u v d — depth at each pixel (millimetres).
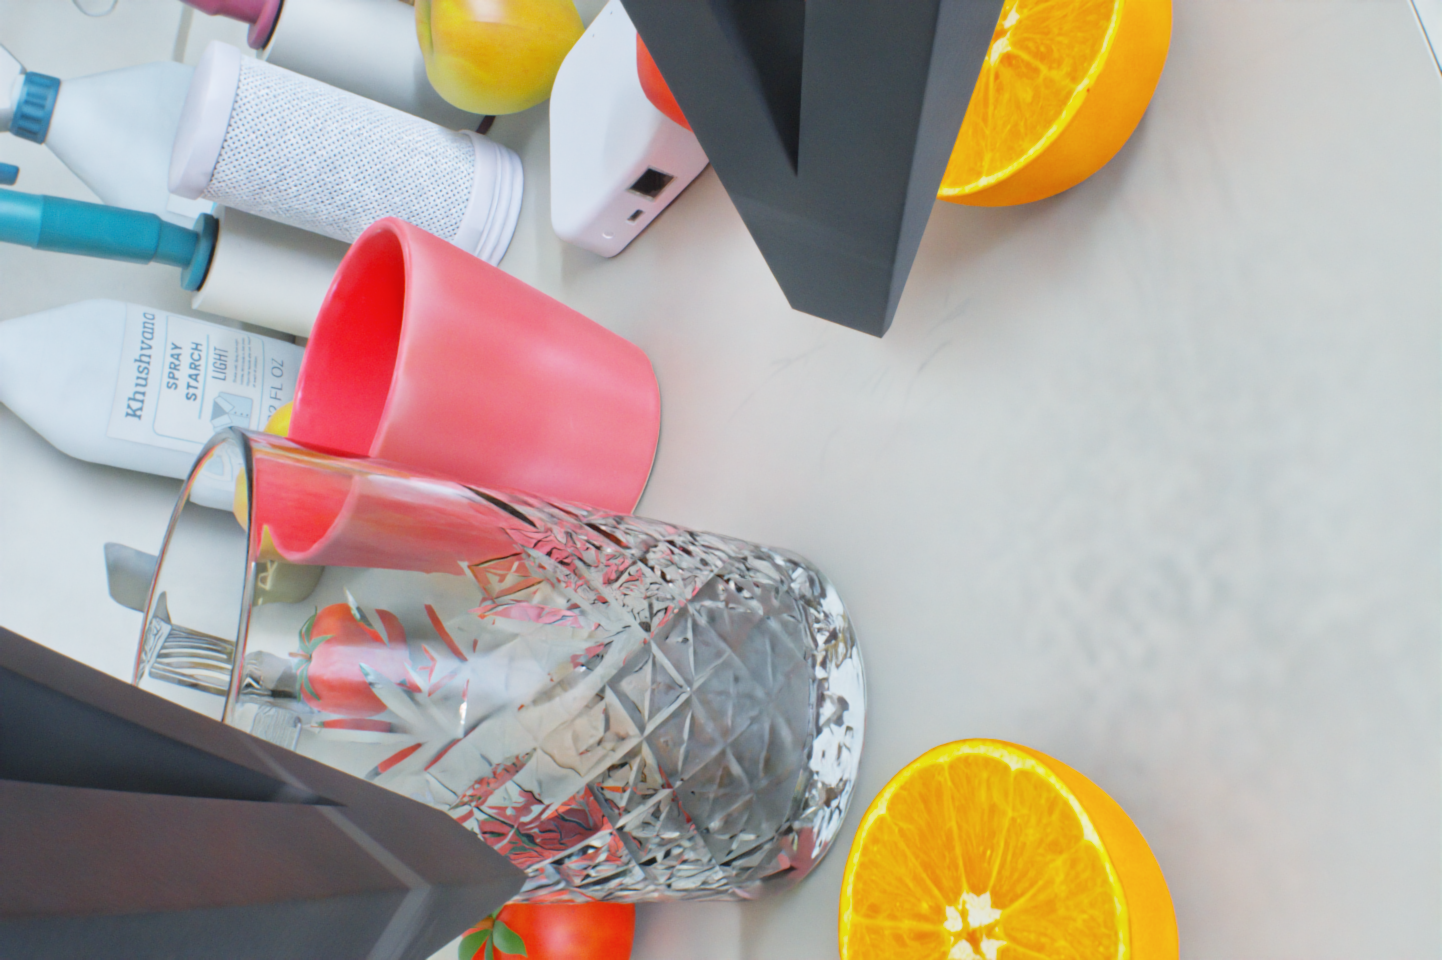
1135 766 240
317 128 508
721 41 91
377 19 567
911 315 322
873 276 103
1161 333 256
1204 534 238
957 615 287
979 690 277
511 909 345
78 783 70
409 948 76
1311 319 229
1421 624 201
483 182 545
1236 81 253
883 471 318
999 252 300
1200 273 251
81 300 768
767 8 92
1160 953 201
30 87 619
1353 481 216
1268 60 248
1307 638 217
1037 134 251
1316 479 222
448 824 96
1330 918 202
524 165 564
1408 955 190
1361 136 227
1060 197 287
